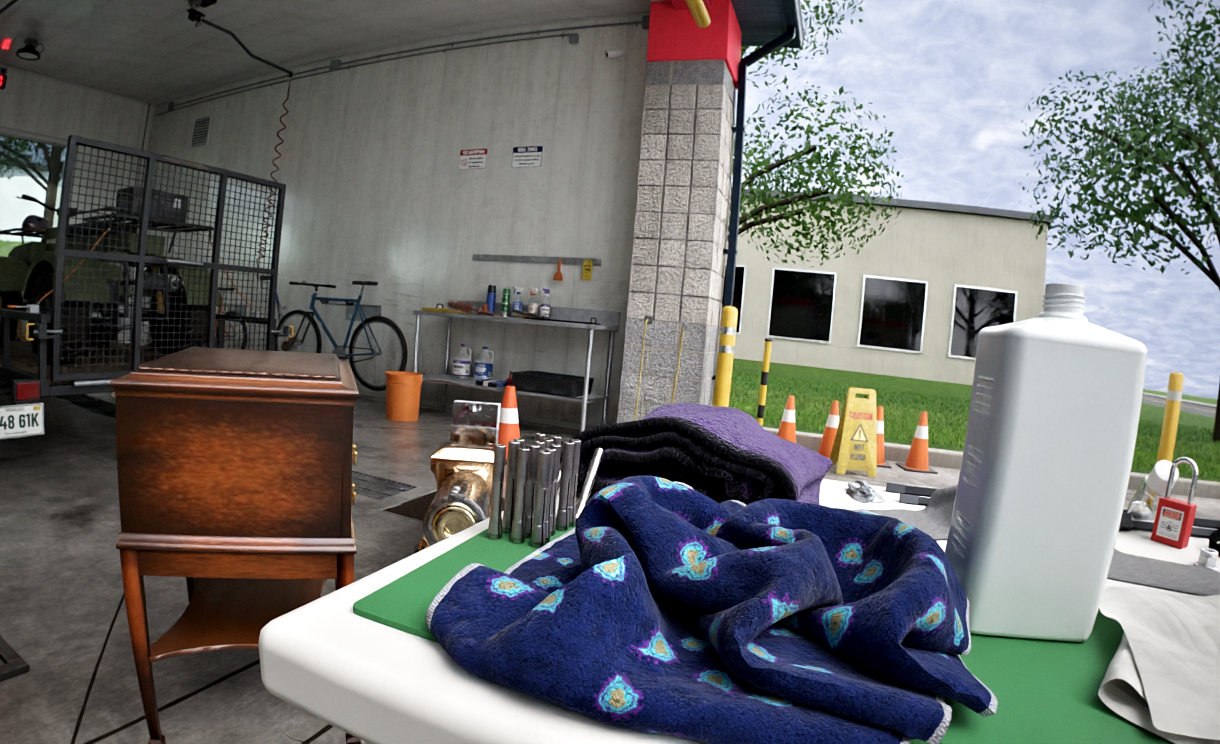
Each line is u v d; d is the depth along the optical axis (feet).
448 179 18.649
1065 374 0.946
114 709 3.509
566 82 17.061
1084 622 0.943
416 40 18.864
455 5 16.313
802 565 0.879
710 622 0.900
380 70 19.506
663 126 14.782
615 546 0.973
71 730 3.149
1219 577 1.220
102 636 4.360
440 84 18.632
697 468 1.720
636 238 15.245
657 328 15.142
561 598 0.861
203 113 23.226
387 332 19.756
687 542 1.005
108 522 6.779
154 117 24.721
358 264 20.098
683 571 0.947
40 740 2.946
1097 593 0.935
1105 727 0.678
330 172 20.448
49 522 6.357
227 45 18.657
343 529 3.400
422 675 0.858
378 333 19.895
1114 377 0.914
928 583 0.827
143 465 2.949
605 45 16.562
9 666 3.466
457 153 18.493
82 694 3.551
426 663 0.893
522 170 17.705
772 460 1.633
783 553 0.898
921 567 0.875
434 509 5.346
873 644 0.789
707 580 0.919
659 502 1.132
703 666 0.878
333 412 3.315
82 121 21.446
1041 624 0.972
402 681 0.840
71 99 20.711
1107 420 0.922
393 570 1.226
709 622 0.905
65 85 20.286
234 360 3.677
